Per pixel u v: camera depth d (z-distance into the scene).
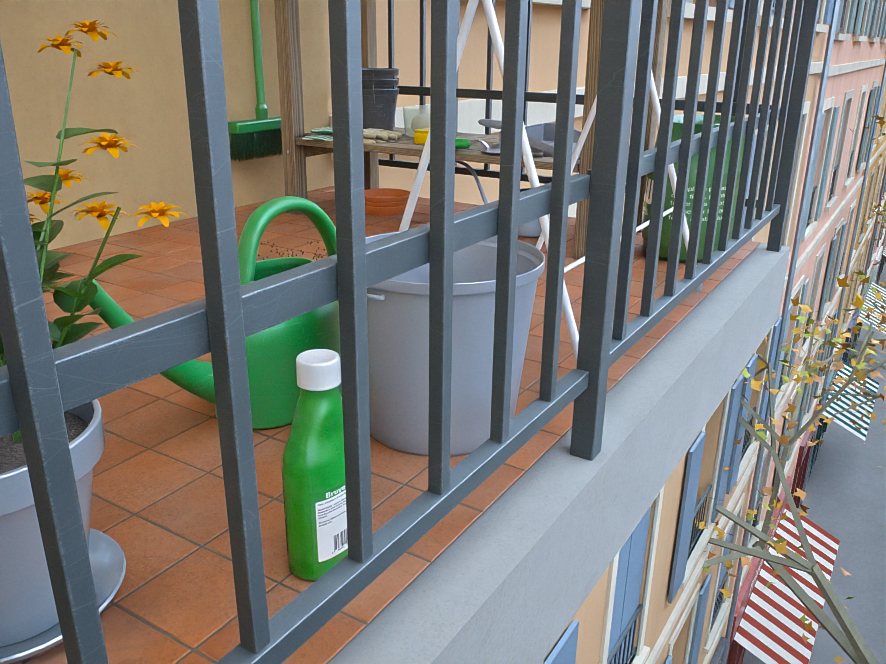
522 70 0.638
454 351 0.863
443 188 0.574
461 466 0.711
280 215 2.160
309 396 0.667
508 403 0.744
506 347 0.717
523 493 0.883
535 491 0.887
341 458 0.687
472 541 0.798
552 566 0.856
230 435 0.438
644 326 1.076
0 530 0.569
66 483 0.349
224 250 0.403
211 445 0.947
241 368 0.430
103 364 0.371
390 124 2.205
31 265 0.315
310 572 0.705
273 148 2.226
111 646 0.632
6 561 0.584
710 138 1.196
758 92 1.436
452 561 0.767
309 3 2.345
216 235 0.397
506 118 0.650
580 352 0.915
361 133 0.478
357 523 0.567
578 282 1.596
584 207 1.718
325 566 0.707
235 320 0.419
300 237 1.931
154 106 1.958
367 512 0.569
